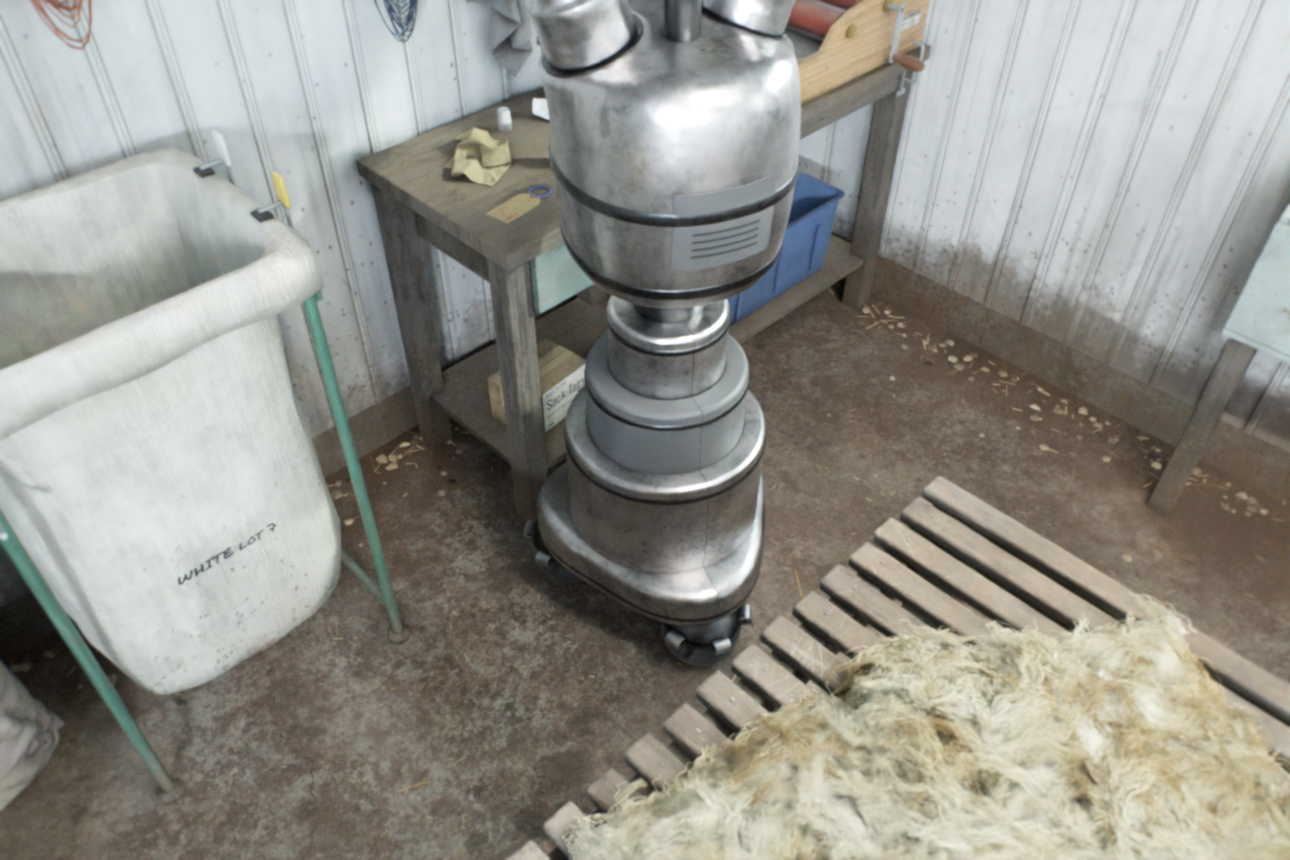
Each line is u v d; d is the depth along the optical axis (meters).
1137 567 2.328
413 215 2.180
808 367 2.859
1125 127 2.319
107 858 1.829
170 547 1.621
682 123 1.348
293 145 2.018
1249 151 2.154
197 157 1.887
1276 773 1.072
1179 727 1.039
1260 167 2.153
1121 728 1.030
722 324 1.742
